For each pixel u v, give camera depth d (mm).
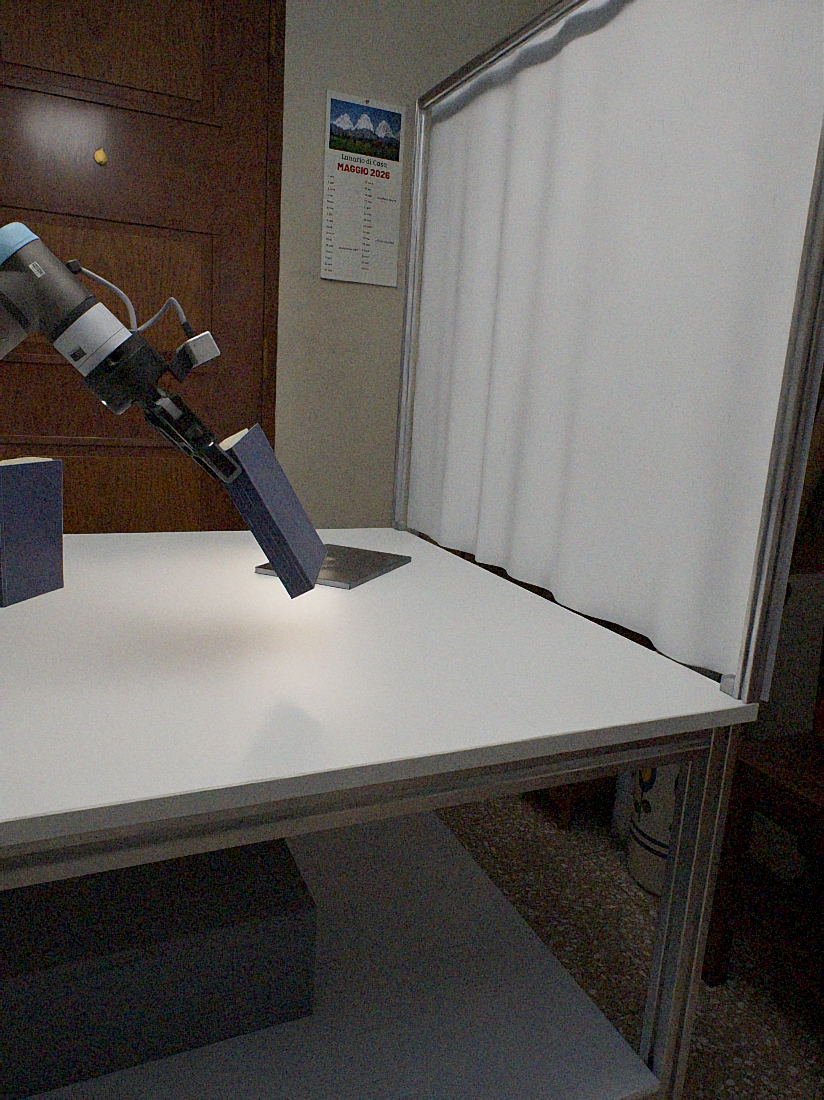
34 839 536
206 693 752
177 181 1975
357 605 1078
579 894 1598
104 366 742
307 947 939
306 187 2107
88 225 1914
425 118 1498
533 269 1234
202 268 2043
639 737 756
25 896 919
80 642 867
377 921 1139
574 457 1121
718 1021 1293
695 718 783
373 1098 858
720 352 860
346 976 1030
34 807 542
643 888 1631
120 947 848
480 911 1175
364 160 2148
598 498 1071
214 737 662
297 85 2043
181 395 2089
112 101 1873
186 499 2147
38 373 1937
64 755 616
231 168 2021
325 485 2310
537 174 1215
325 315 2202
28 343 1914
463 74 1323
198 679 785
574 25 1101
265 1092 856
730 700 819
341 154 2119
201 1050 904
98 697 727
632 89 990
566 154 1129
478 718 734
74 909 902
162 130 1937
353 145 2127
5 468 947
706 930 878
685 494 921
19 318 714
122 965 845
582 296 1118
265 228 2089
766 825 1612
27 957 825
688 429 920
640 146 978
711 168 889
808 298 730
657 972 902
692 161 916
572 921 1515
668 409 969
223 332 2099
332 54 2062
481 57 1270
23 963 816
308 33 2027
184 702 728
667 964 899
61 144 1855
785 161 793
